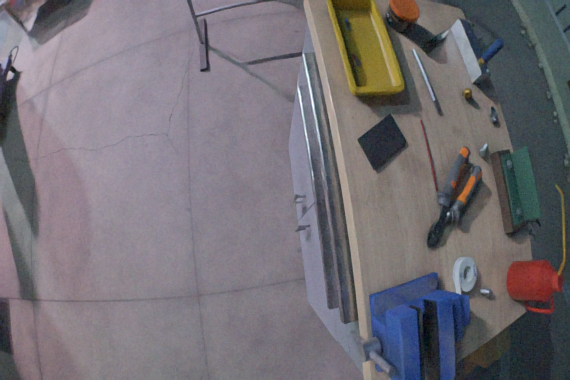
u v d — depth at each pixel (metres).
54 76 1.408
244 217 1.239
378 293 0.329
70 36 1.483
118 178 1.262
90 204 1.230
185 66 1.400
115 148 1.296
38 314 1.080
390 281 0.344
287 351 1.122
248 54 1.418
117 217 1.221
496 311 0.332
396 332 0.234
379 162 0.373
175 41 1.438
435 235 0.347
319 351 1.124
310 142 0.548
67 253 1.169
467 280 0.337
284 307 1.163
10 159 1.273
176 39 1.442
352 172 0.374
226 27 1.459
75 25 1.506
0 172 1.251
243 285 1.178
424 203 0.367
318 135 0.435
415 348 0.223
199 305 1.154
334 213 0.409
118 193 1.246
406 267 0.348
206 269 1.188
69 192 1.239
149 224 1.220
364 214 0.362
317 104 0.446
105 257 1.178
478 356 0.962
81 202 1.230
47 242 1.173
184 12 1.489
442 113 0.401
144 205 1.238
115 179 1.261
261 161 1.294
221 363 1.102
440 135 0.392
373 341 0.277
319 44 0.418
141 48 1.432
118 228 1.210
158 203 1.242
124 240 1.200
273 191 1.266
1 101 1.382
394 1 0.397
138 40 1.446
